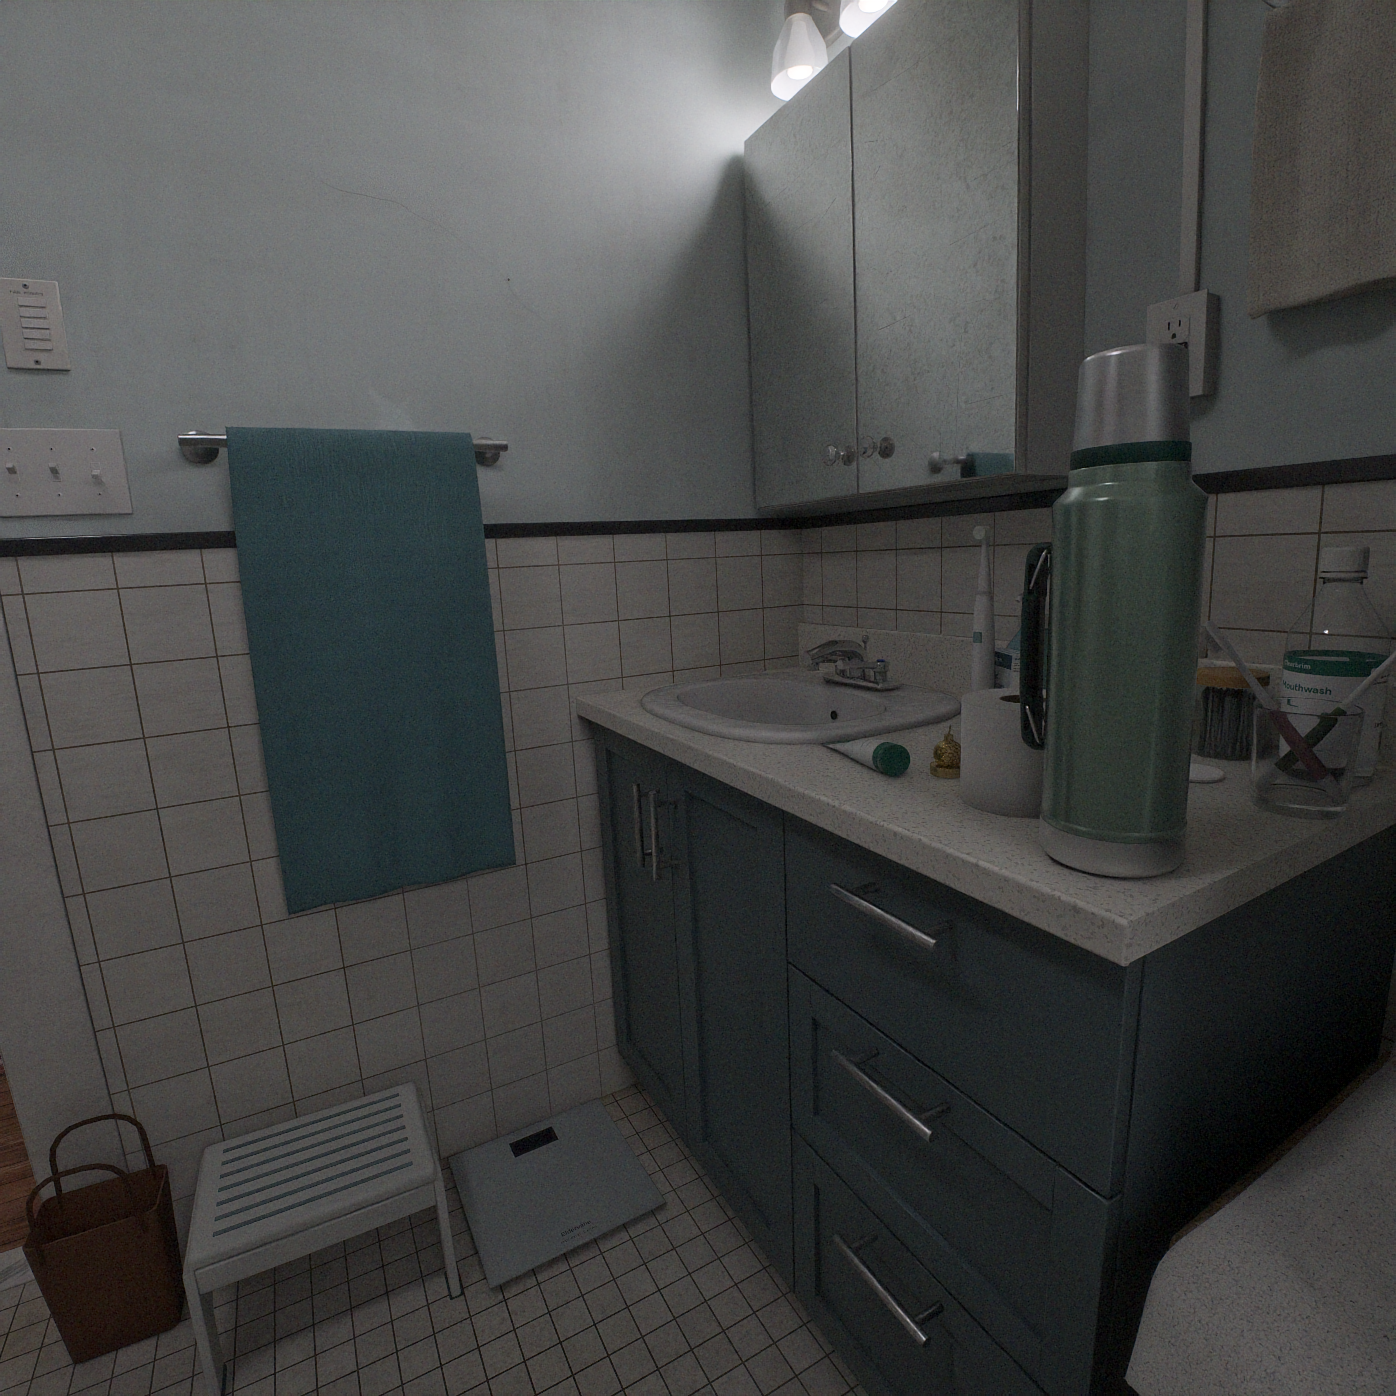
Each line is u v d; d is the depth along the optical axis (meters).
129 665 1.047
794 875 0.856
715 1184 1.167
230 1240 0.964
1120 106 0.903
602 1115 1.445
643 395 1.373
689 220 1.370
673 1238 1.192
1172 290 0.883
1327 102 0.677
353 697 1.119
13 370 0.947
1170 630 0.492
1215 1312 0.453
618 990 1.459
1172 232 0.873
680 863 1.125
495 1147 1.373
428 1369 0.999
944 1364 0.738
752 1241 1.180
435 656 1.172
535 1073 1.445
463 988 1.352
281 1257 0.990
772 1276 1.119
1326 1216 0.495
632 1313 1.070
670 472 1.420
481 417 1.242
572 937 1.445
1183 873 0.536
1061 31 0.898
